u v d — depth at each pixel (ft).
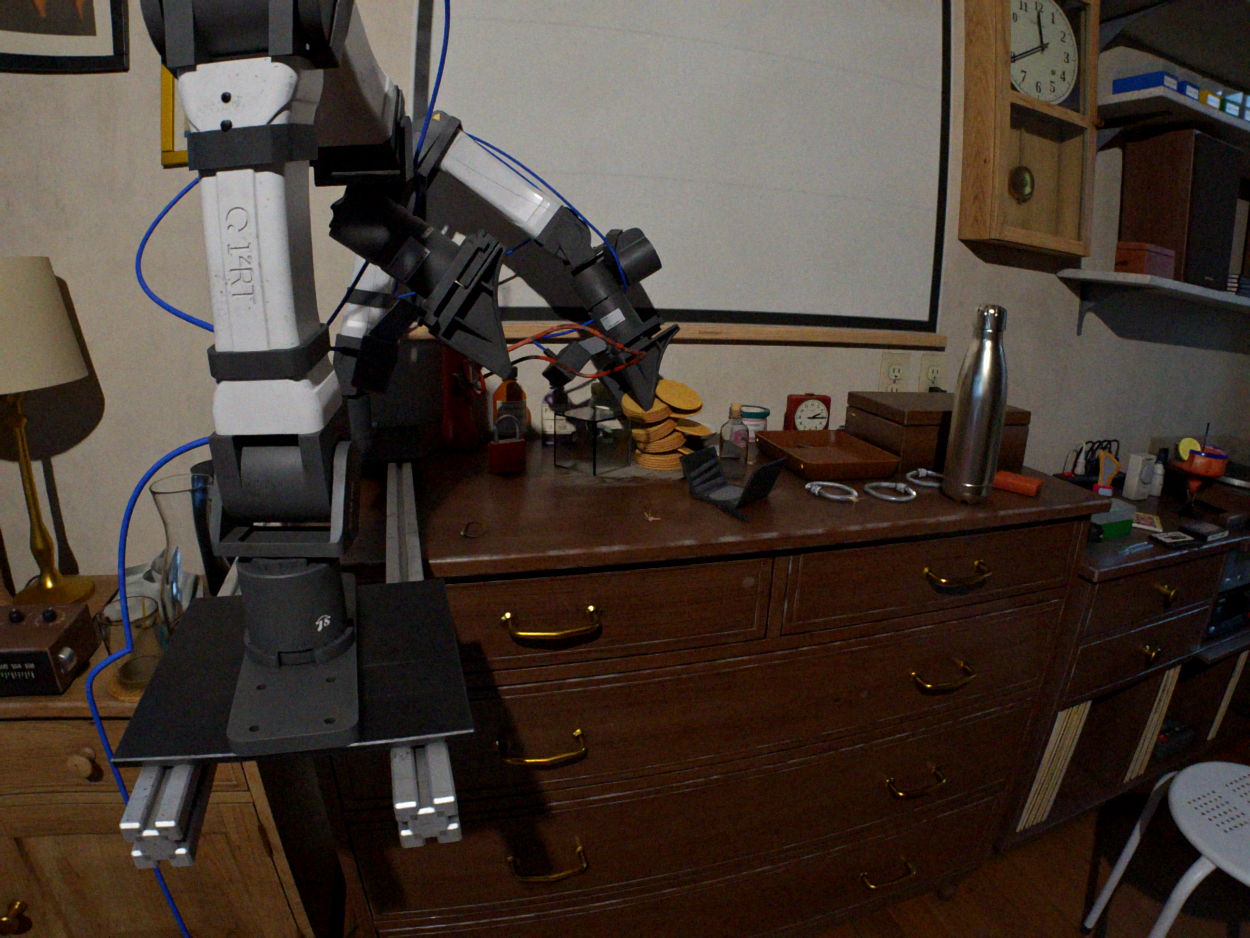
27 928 2.358
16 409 2.572
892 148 3.824
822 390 4.200
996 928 3.545
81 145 2.662
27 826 2.238
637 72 3.319
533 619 2.339
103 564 3.255
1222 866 2.260
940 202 4.012
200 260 3.024
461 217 3.300
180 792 0.901
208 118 0.893
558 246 2.872
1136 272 3.856
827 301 3.985
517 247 3.165
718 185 3.612
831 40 3.533
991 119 3.714
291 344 1.087
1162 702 4.170
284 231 1.012
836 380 4.209
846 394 4.257
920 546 2.738
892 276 4.061
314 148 1.063
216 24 0.835
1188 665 4.745
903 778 3.151
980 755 3.296
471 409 3.417
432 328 1.886
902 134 3.816
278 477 1.169
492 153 2.930
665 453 3.246
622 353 2.908
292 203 1.030
